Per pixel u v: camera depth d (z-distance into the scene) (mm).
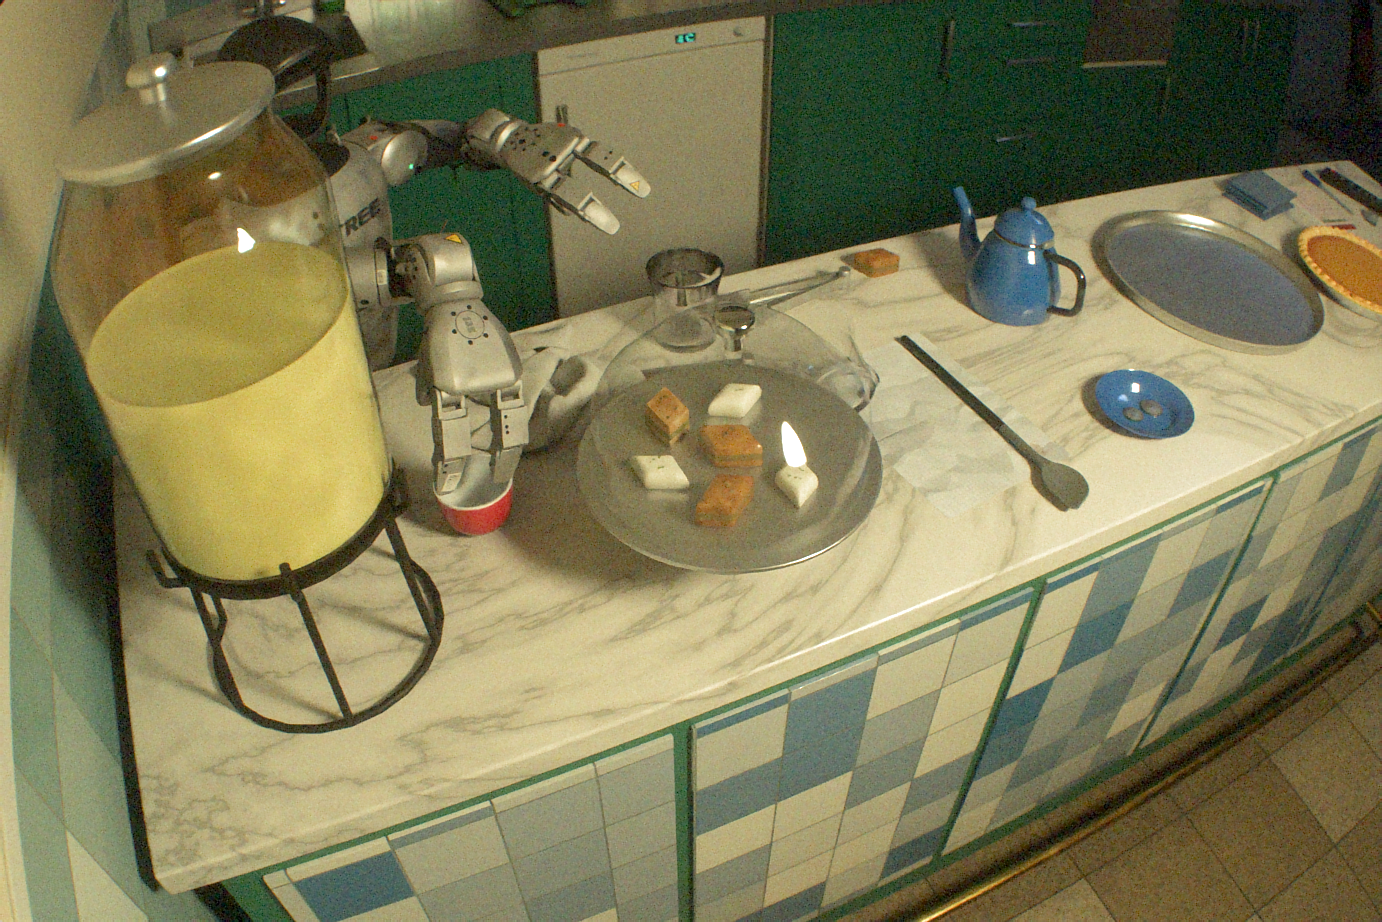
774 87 2381
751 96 2390
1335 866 1638
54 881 551
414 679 867
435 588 938
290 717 845
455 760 820
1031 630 1153
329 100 1055
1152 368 1187
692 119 2368
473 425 1094
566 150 1130
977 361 1188
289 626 914
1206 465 1067
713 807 1096
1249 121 3179
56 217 1083
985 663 1153
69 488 922
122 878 700
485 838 947
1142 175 3122
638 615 927
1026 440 1091
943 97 2601
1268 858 1672
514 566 967
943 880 1693
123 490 1040
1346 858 1646
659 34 2183
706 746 1002
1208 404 1142
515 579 956
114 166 501
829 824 1263
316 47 978
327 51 1000
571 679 878
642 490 908
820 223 2732
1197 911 1614
